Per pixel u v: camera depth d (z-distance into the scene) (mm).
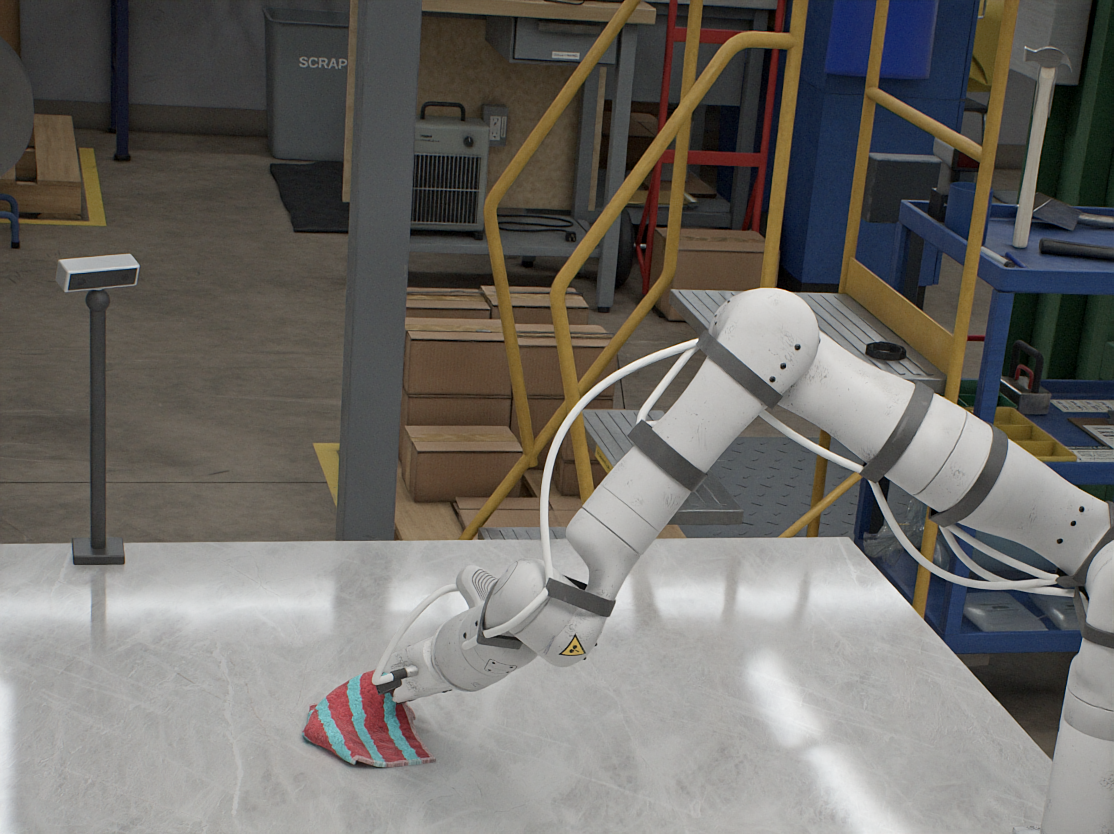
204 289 6548
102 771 2190
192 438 5353
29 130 6669
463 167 6536
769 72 6752
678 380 6172
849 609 2758
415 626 2583
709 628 2661
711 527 4943
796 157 6922
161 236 7055
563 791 2243
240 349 6043
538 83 6866
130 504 4919
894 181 4435
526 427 4280
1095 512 2100
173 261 6797
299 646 2502
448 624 2141
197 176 7858
